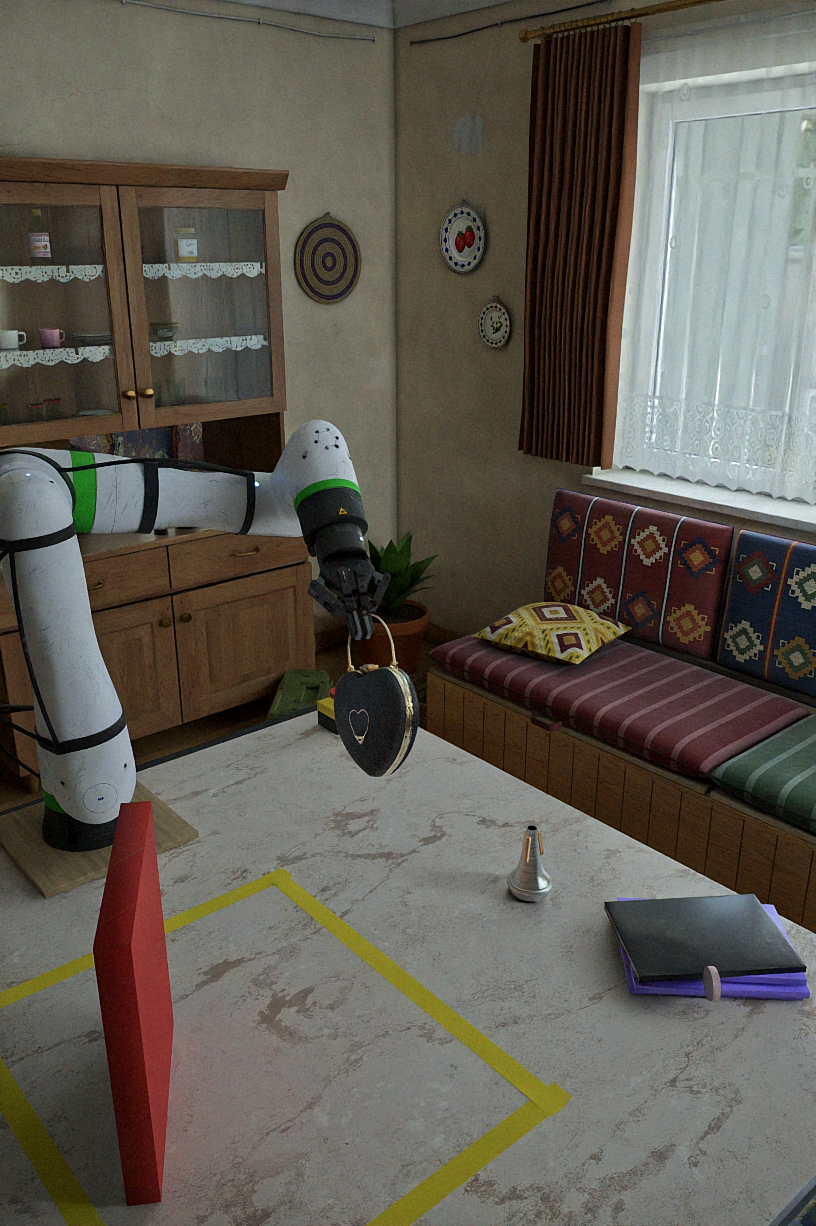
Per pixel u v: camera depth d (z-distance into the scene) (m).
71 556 1.357
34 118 3.140
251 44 3.536
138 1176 1.050
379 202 4.060
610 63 3.101
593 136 3.206
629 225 3.217
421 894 1.569
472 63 3.641
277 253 3.454
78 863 1.627
